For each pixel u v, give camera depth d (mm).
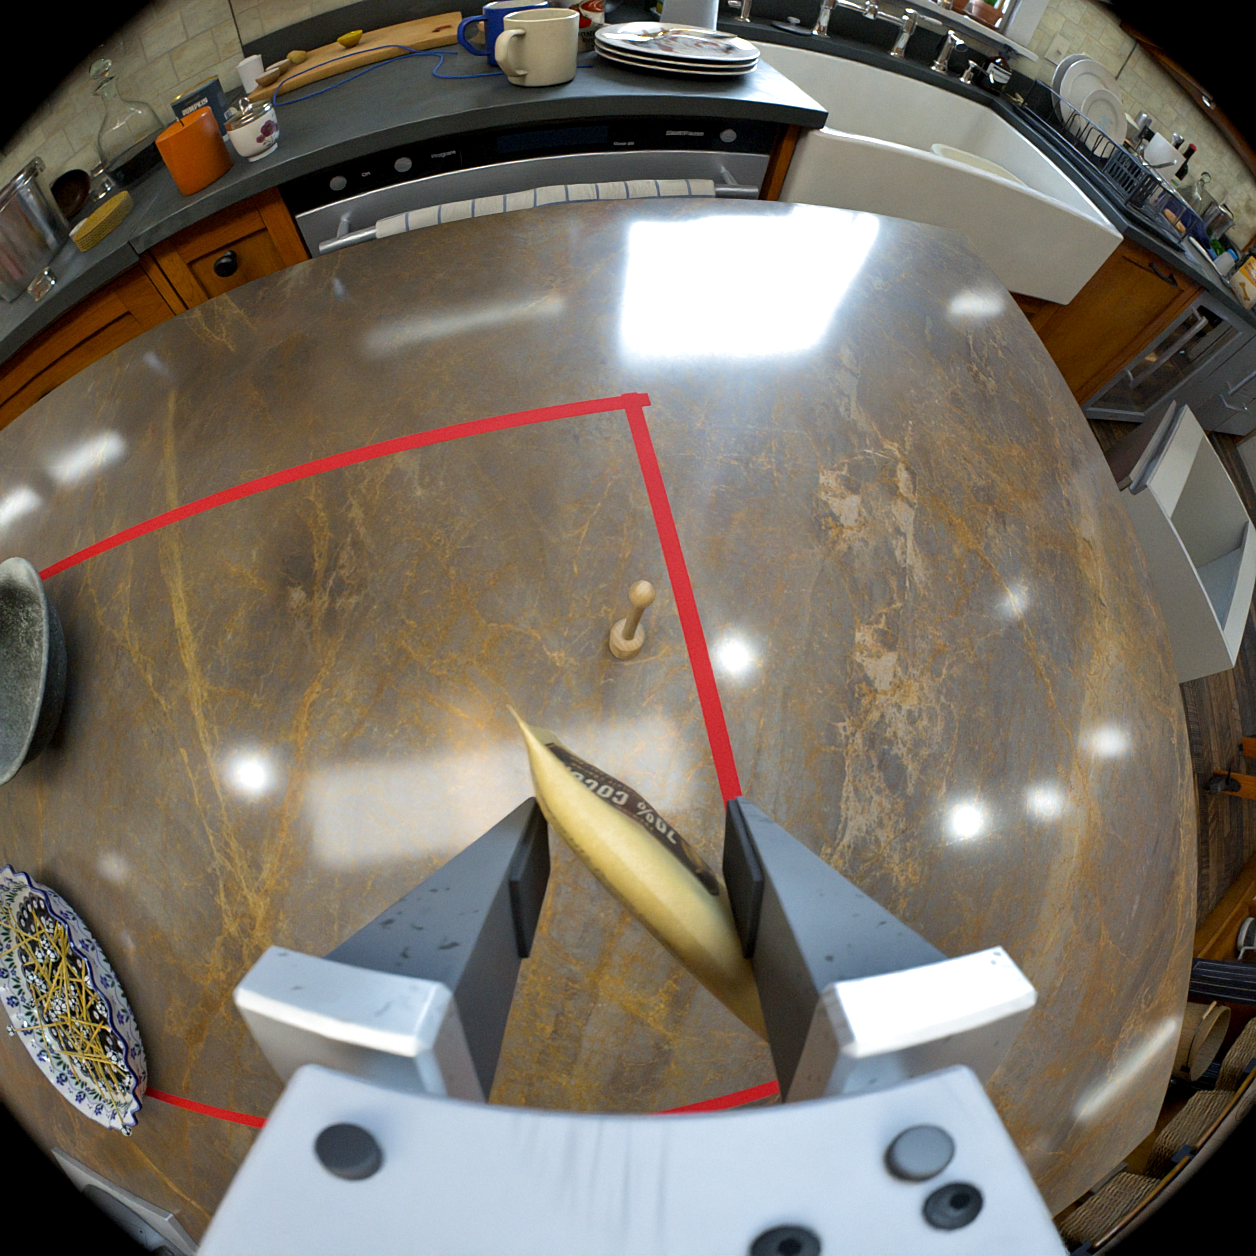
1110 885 323
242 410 379
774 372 416
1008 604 379
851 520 385
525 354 404
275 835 301
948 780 341
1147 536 915
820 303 445
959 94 642
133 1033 218
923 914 315
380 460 373
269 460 368
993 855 328
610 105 412
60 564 331
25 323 310
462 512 366
